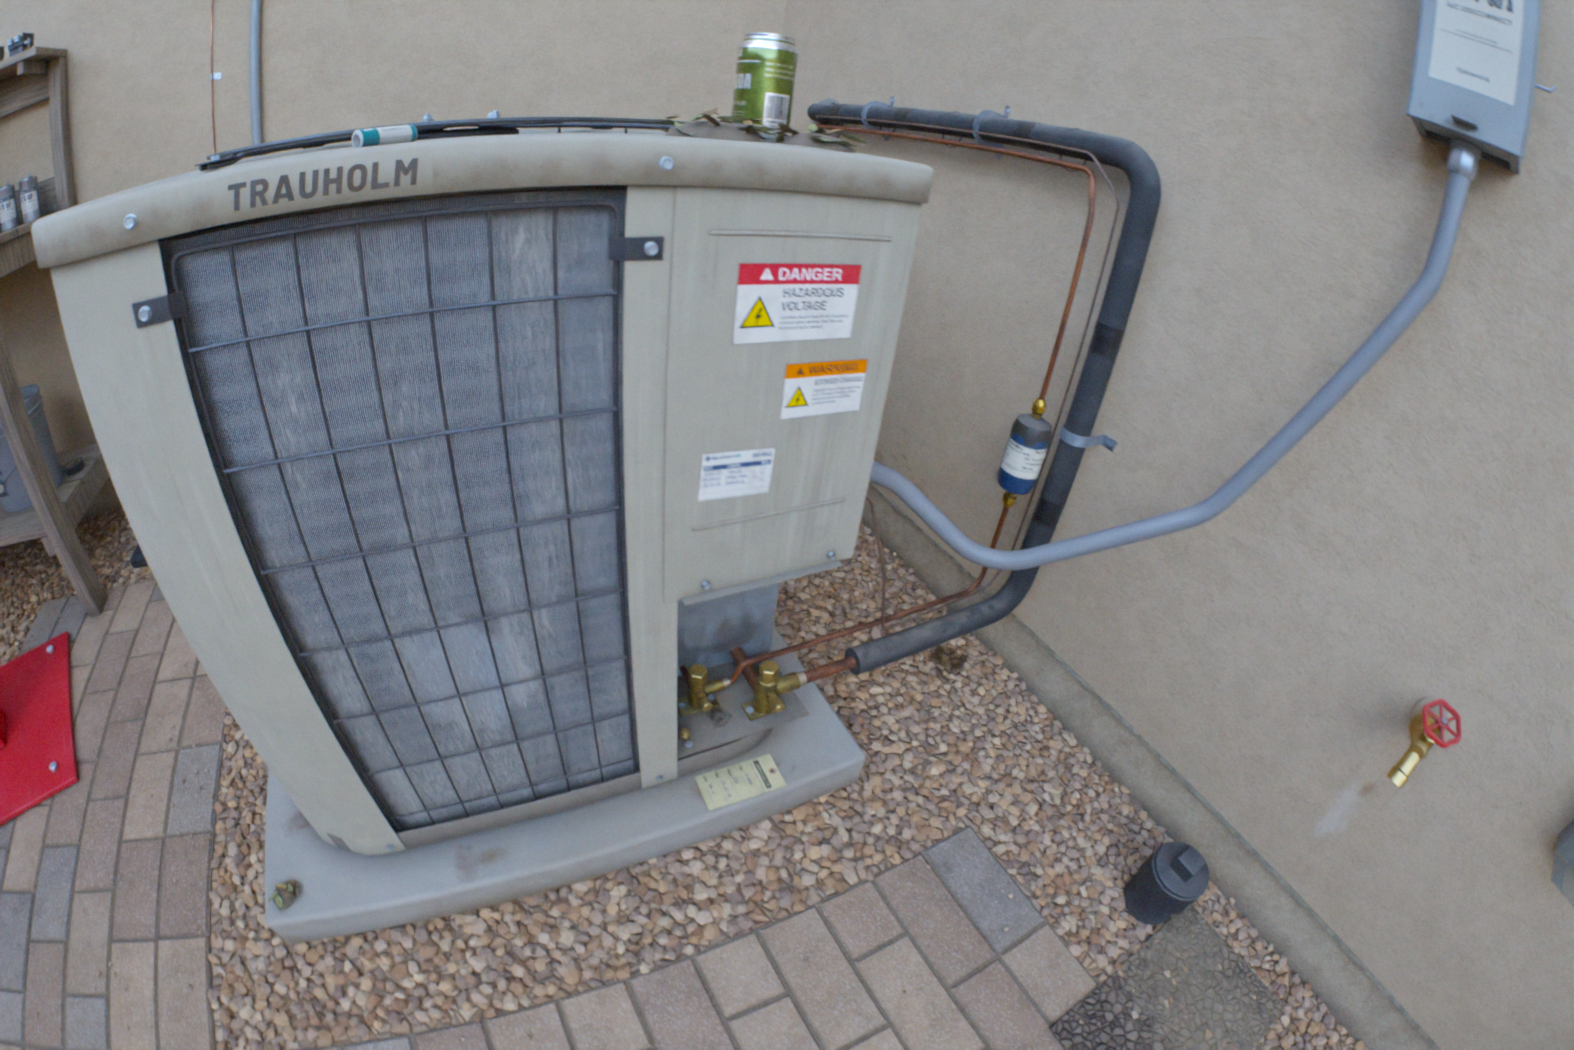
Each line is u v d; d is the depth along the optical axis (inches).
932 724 42.02
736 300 19.85
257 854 25.90
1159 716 34.90
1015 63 35.20
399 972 23.11
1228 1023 22.60
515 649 24.27
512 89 50.45
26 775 21.77
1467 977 14.03
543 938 26.77
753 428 22.91
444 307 15.94
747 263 19.32
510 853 27.92
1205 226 27.36
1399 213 17.93
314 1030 18.96
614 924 28.12
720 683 35.25
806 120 58.42
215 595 15.93
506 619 23.30
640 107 57.15
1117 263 30.47
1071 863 32.88
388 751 23.75
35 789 21.44
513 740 26.92
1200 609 31.76
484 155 13.86
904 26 43.12
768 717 35.30
